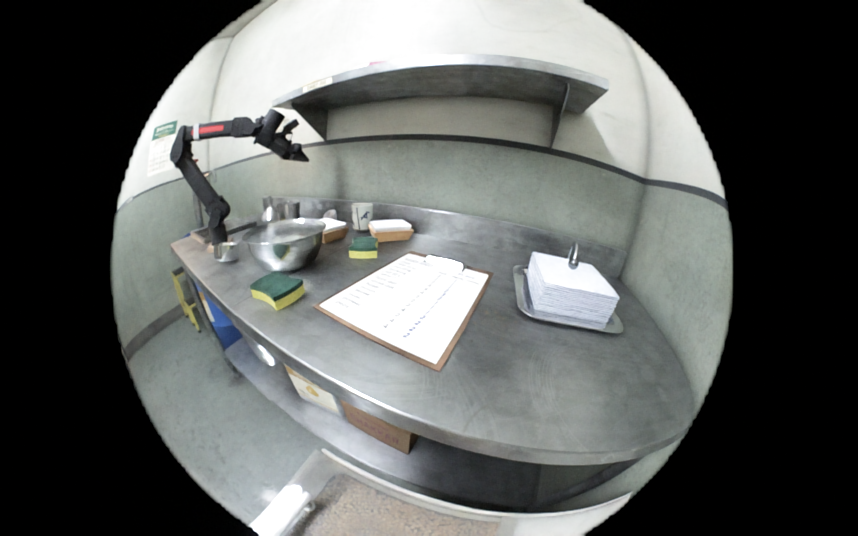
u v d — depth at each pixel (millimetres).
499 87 422
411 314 333
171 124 632
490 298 400
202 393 718
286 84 701
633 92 305
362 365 240
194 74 520
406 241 667
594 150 458
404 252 581
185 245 530
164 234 947
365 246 525
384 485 214
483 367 249
